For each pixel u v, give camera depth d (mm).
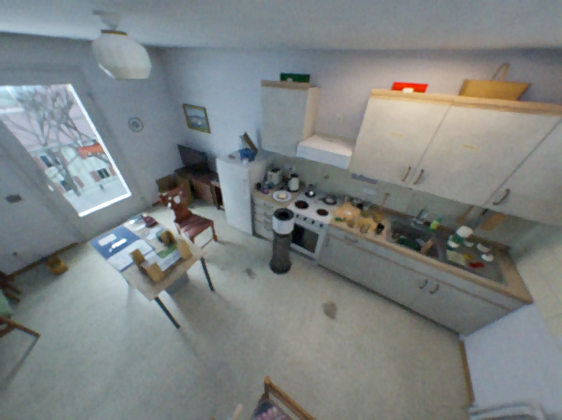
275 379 1665
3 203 2078
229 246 2854
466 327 1850
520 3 462
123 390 1573
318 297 2275
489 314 1661
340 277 2506
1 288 1964
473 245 1860
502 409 1353
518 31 740
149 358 1747
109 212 2958
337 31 906
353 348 1873
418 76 1536
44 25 1209
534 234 1621
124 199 3079
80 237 2762
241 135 2618
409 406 1565
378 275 2095
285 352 1824
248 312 2104
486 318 1694
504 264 1687
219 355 1785
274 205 2400
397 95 1415
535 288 1446
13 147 1994
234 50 2222
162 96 3069
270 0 524
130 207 3201
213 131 3104
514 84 1169
